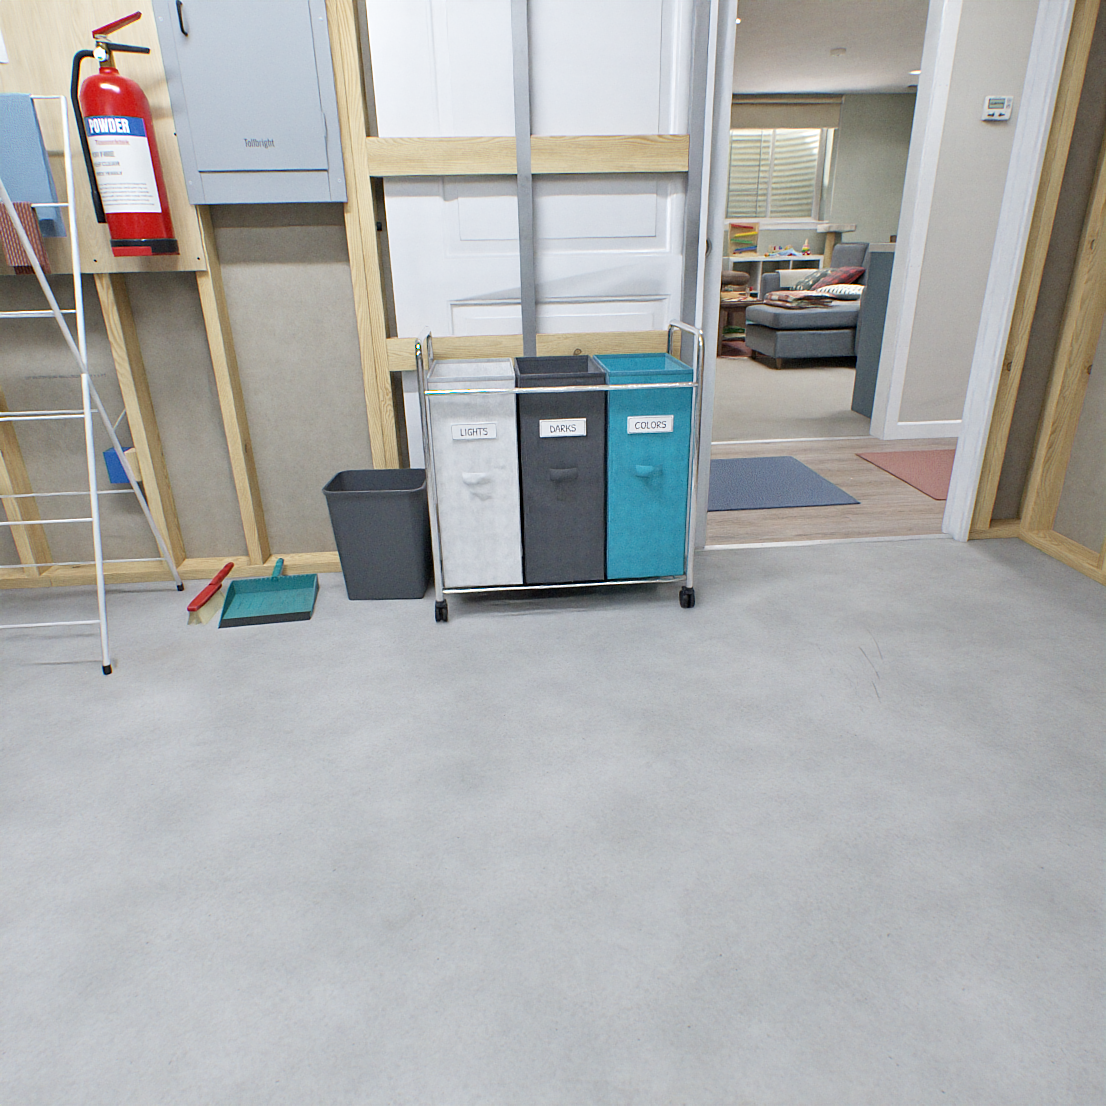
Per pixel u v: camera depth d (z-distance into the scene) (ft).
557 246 6.930
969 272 11.586
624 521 6.582
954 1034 3.186
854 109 27.482
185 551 7.905
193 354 7.180
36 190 5.984
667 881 3.976
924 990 3.374
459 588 7.409
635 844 4.224
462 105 6.424
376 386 7.151
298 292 7.052
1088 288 7.248
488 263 6.908
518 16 6.106
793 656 6.083
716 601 7.032
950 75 10.499
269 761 4.970
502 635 6.504
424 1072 3.083
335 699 5.635
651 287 7.108
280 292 7.039
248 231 6.825
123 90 5.658
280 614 6.909
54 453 7.416
